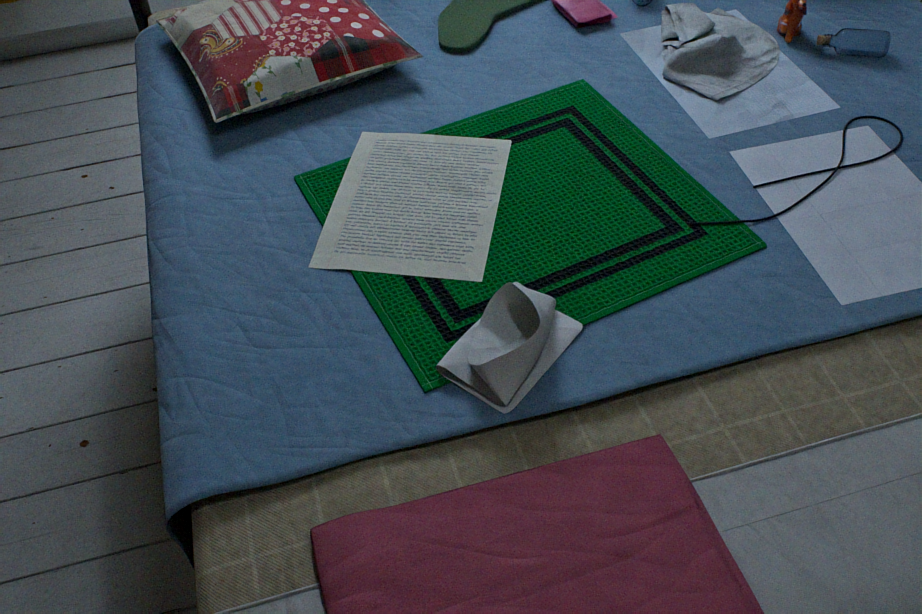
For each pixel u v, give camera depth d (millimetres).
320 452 913
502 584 806
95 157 2255
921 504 849
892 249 1079
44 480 1609
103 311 1889
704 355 980
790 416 931
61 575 1482
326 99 1340
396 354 998
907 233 1097
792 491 865
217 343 1012
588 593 797
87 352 1815
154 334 1052
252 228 1150
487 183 1188
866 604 785
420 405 948
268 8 1352
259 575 834
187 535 972
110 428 1682
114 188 2167
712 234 1106
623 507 853
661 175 1186
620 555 821
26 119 2379
